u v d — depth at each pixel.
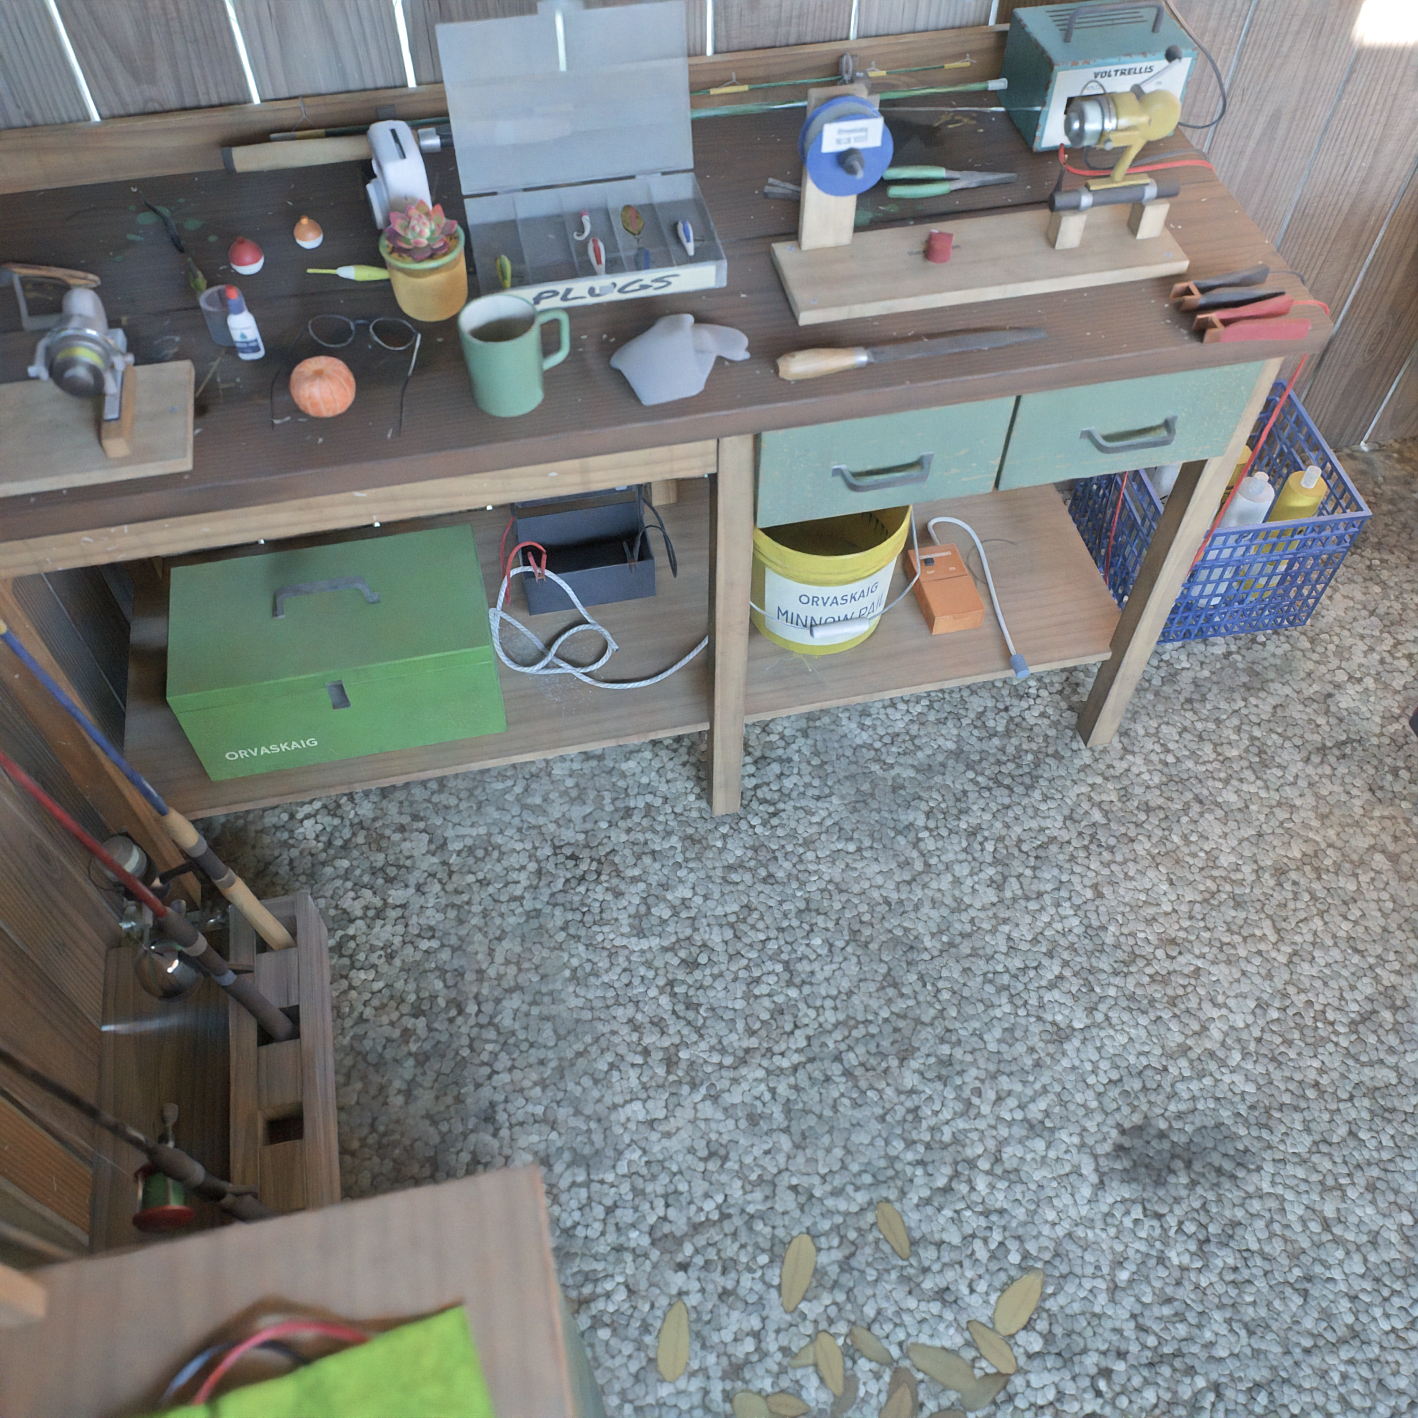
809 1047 1.847
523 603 2.042
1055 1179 1.741
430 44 1.585
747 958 1.927
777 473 1.458
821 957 1.929
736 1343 1.621
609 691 1.942
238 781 1.845
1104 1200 1.725
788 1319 1.637
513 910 1.971
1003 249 1.496
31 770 1.709
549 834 2.050
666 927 1.956
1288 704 2.207
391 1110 1.791
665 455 1.436
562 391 1.375
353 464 1.309
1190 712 2.196
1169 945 1.943
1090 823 2.067
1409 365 2.427
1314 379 2.403
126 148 1.569
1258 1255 1.685
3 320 1.439
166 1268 0.823
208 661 1.718
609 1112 1.791
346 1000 1.885
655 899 1.983
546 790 2.098
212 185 1.594
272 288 1.475
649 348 1.355
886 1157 1.757
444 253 1.388
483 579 2.071
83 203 1.571
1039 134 1.614
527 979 1.905
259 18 1.520
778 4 1.637
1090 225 1.525
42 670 1.302
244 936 1.812
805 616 1.905
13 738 1.669
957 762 2.134
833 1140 1.770
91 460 1.287
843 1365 1.606
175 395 1.344
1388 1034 1.863
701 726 1.915
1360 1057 1.843
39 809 1.714
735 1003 1.885
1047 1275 1.670
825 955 1.930
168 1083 1.749
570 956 1.927
